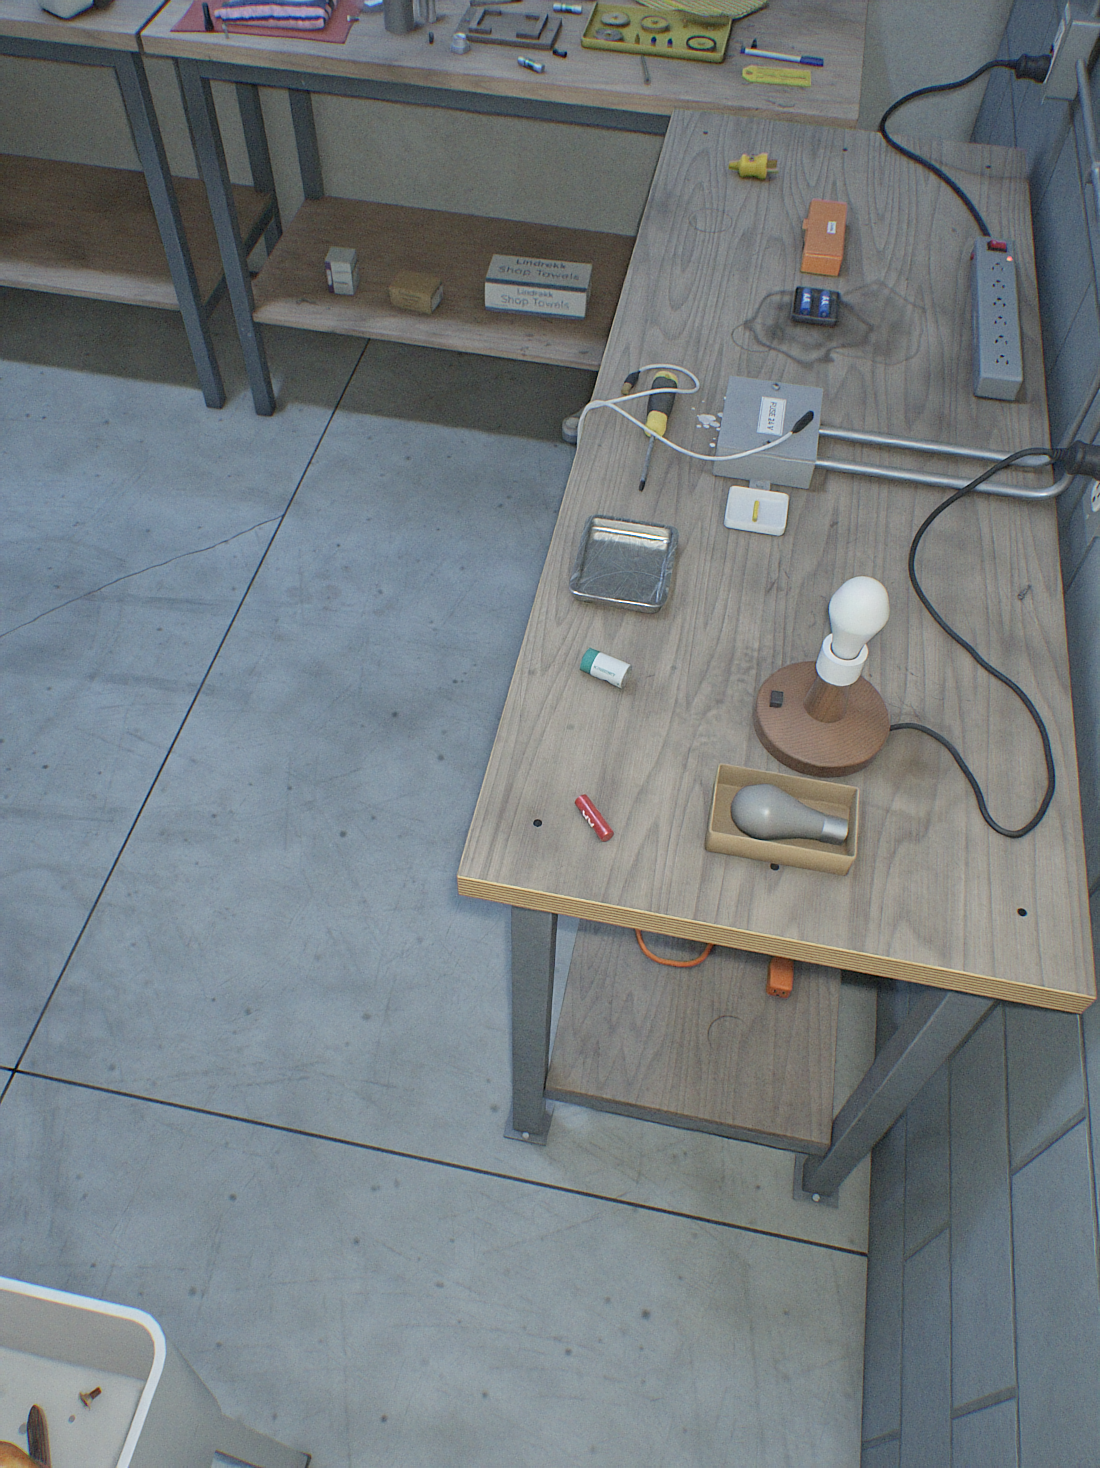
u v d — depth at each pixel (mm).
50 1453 1095
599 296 2676
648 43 2113
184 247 2513
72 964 1976
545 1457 1569
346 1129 1822
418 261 2744
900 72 2467
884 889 1073
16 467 2704
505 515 2644
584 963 1759
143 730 2268
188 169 2983
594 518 1327
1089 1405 938
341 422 2823
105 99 2876
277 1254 1712
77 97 2887
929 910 1061
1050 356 1597
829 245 1644
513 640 2424
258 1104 1842
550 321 2615
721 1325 1669
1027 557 1332
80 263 2710
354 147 2846
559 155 2759
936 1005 1208
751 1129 1622
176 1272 1695
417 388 2906
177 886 2068
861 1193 1781
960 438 1453
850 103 2001
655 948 1776
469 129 2752
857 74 2065
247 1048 1896
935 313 1609
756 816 1060
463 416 2846
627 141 2700
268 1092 1854
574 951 1770
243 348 2677
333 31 2118
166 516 2619
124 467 2712
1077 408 1340
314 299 2646
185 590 2487
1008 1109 1243
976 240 1657
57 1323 971
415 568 2540
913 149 1873
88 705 2301
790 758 1138
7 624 2421
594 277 2720
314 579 2514
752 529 1342
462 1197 1765
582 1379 1625
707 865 1084
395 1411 1597
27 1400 1120
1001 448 1443
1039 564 1325
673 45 2110
